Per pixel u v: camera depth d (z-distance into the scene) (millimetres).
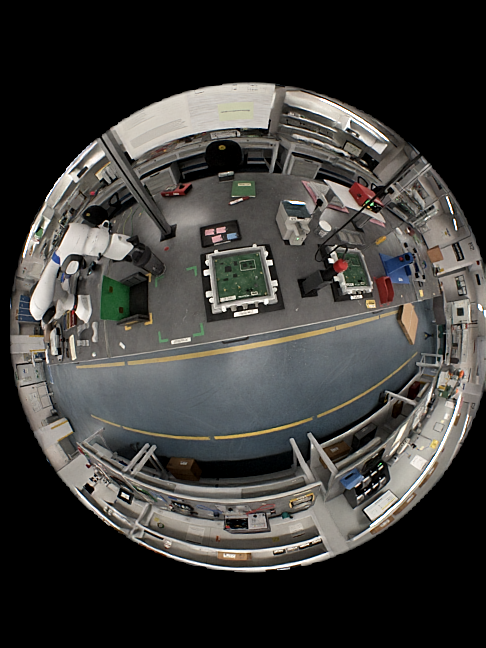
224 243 597
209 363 1406
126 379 1326
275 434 1413
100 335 537
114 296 437
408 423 657
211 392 1395
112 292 423
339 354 1490
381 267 657
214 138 648
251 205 615
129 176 149
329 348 1484
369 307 631
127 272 563
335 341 1491
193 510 489
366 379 1508
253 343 1437
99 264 546
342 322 1506
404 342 1596
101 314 354
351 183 1546
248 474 1363
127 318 476
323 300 614
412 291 687
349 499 417
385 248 675
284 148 1025
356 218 665
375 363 1526
